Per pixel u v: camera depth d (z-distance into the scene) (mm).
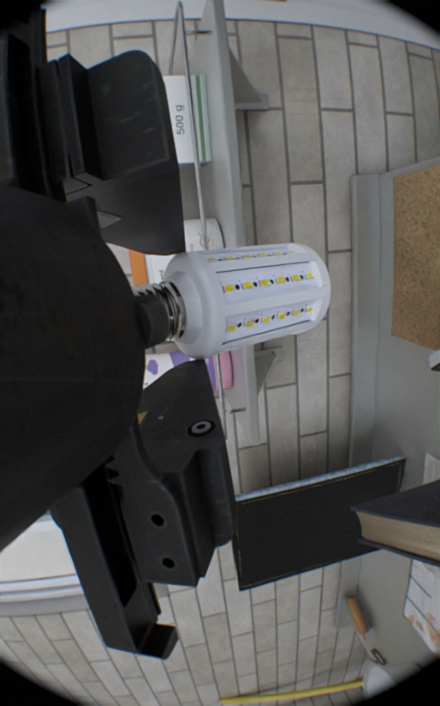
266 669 868
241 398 432
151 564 75
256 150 502
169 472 73
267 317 155
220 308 134
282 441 650
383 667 535
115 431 52
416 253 478
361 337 604
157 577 76
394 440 602
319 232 555
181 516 71
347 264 579
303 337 600
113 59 70
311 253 171
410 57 500
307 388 629
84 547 71
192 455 79
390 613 652
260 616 785
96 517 78
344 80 495
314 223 549
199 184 330
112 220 100
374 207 545
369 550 637
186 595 717
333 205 547
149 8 415
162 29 430
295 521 564
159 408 111
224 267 140
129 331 50
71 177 70
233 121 315
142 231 114
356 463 681
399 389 571
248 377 391
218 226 400
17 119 66
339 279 584
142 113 71
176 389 124
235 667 836
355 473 556
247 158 503
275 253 167
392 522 252
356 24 468
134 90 70
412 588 569
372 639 734
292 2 443
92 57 425
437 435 490
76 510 70
